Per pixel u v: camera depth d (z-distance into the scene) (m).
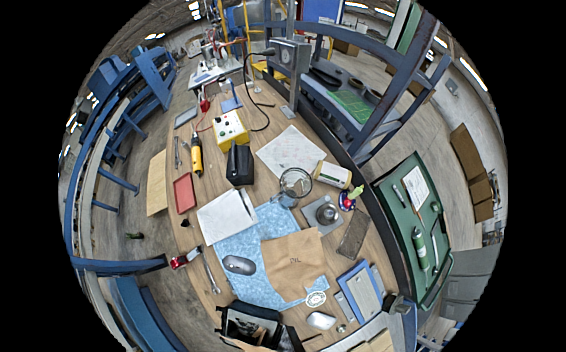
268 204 0.404
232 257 0.335
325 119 0.918
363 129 0.377
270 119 0.535
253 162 0.450
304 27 0.254
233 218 0.352
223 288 0.310
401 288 0.263
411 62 0.093
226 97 0.614
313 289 0.314
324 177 0.387
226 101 0.586
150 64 0.925
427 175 0.537
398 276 0.285
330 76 0.534
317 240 0.350
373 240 0.365
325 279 0.325
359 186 0.400
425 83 0.158
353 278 0.301
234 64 0.935
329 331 0.247
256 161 0.460
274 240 0.339
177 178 0.415
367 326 0.244
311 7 0.228
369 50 0.166
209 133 0.513
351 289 0.288
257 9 0.484
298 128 0.517
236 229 0.350
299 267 0.311
